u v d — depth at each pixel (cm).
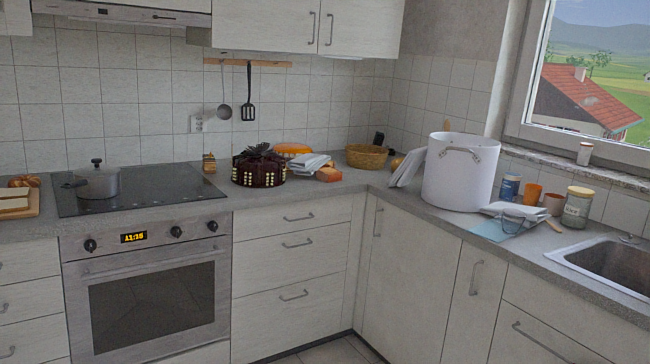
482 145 196.3
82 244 149.6
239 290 189.6
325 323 223.7
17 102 177.6
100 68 189.9
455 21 233.6
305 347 230.1
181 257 164.5
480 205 182.4
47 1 145.5
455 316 174.2
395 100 276.2
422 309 189.3
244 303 193.0
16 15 142.6
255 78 229.1
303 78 244.2
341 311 227.5
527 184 191.5
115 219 151.2
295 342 216.2
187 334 181.9
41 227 139.6
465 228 164.9
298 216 195.3
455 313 174.0
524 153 206.8
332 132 265.3
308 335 219.6
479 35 222.3
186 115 215.4
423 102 256.8
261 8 185.2
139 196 169.6
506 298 153.9
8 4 140.7
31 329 148.6
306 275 207.6
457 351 175.1
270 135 243.3
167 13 166.0
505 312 154.8
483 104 223.1
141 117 204.5
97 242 152.1
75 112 189.6
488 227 166.6
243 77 225.5
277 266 196.9
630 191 172.0
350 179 213.6
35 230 138.9
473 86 227.1
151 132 208.9
